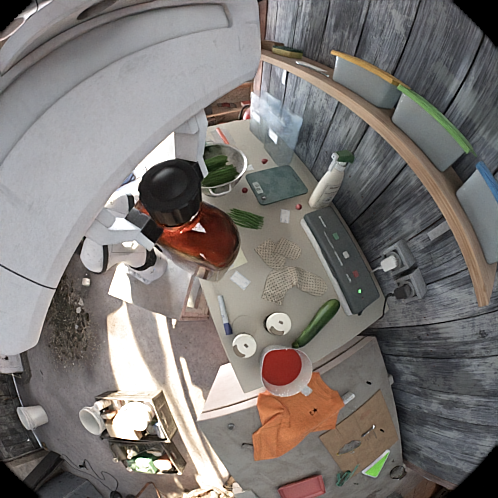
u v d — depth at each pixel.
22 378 0.739
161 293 0.712
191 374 1.165
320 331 0.504
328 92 0.272
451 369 0.219
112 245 0.422
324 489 0.215
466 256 0.130
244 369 0.461
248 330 0.508
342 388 0.453
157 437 0.786
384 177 0.412
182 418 0.997
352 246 0.543
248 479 0.293
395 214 0.420
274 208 0.672
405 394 0.412
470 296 0.198
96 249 0.384
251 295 0.549
